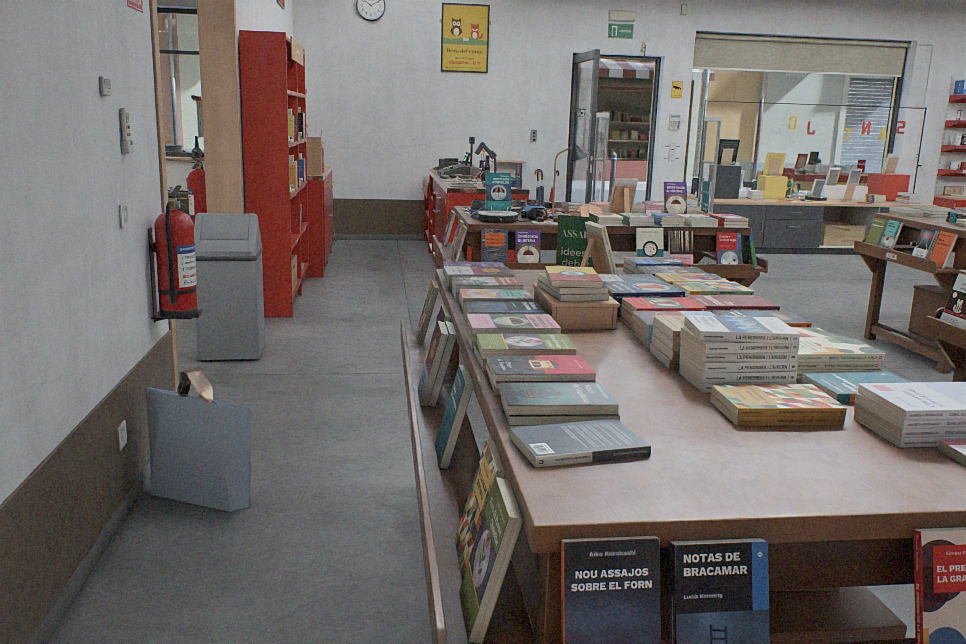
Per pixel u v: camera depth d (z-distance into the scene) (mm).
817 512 1223
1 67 2027
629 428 1536
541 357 1816
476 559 1344
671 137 9886
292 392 4342
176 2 8855
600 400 1567
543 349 1873
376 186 9576
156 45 3401
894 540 1284
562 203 5326
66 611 2401
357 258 8434
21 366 2140
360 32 9163
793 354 1763
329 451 3599
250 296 4766
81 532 2540
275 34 5476
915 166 10370
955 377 3481
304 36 9099
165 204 3544
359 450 3620
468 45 9331
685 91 9779
